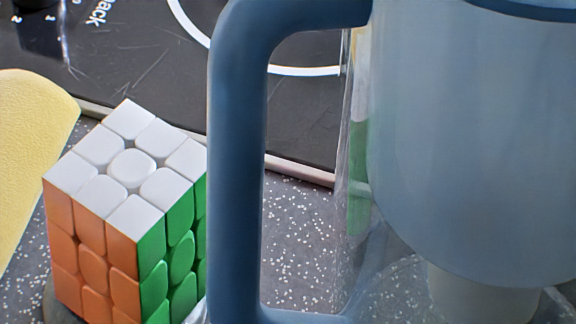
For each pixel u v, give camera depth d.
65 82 0.664
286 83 0.668
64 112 0.634
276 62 0.681
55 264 0.515
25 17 0.705
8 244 0.572
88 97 0.656
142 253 0.474
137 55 0.682
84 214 0.483
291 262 0.583
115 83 0.664
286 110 0.652
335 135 0.638
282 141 0.634
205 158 0.503
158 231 0.479
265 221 0.602
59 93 0.639
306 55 0.686
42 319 0.554
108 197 0.485
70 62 0.676
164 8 0.714
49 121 0.625
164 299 0.500
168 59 0.680
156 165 0.505
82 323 0.519
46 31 0.696
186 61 0.679
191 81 0.667
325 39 0.697
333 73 0.674
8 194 0.588
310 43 0.694
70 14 0.708
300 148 0.631
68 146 0.637
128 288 0.485
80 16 0.707
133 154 0.503
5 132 0.610
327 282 0.575
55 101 0.634
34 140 0.613
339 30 0.703
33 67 0.672
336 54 0.687
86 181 0.492
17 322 0.552
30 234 0.591
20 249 0.584
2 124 0.613
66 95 0.641
